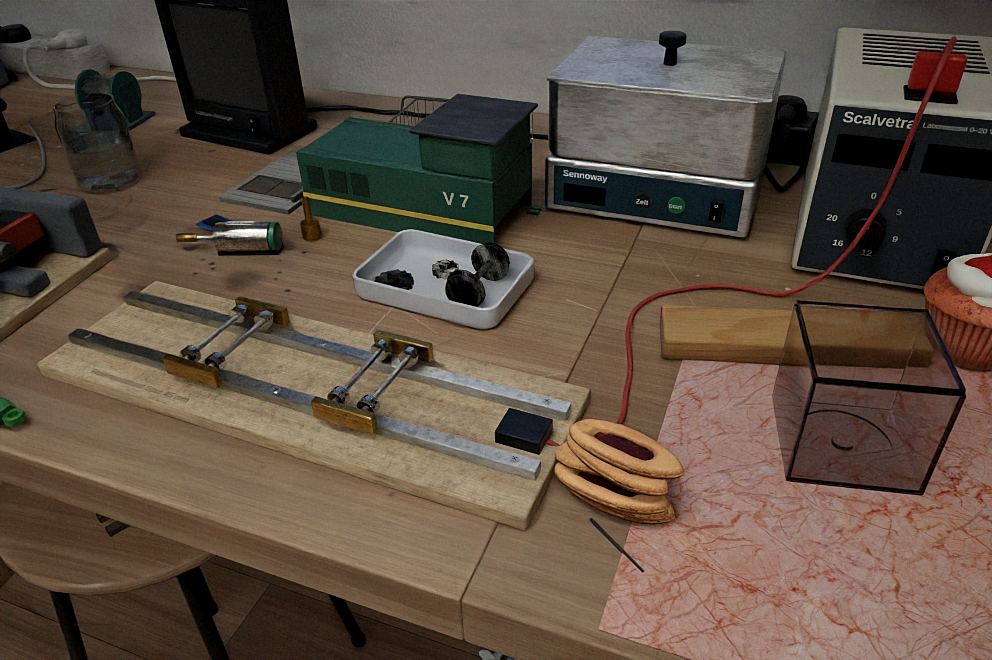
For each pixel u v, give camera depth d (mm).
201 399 518
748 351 541
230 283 658
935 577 402
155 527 483
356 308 622
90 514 820
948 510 437
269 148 874
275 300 635
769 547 420
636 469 417
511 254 646
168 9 863
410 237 683
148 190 812
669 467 415
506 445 473
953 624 380
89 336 566
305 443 481
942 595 393
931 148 545
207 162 866
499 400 504
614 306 614
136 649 1262
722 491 453
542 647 397
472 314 583
